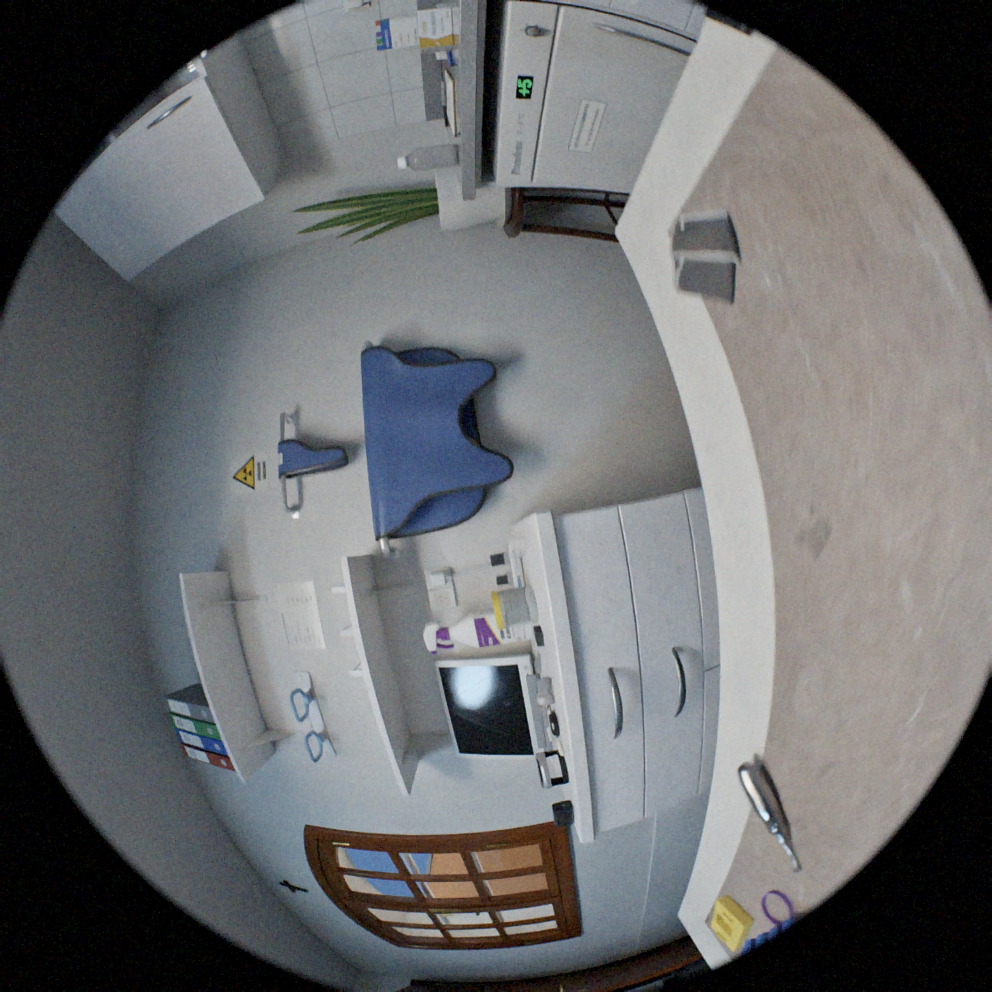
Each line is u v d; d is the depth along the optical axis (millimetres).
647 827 844
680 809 846
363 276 1105
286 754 844
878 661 118
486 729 852
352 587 766
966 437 55
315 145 672
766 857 146
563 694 516
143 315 938
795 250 150
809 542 205
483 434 1033
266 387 1028
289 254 1120
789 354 196
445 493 894
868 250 87
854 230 90
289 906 623
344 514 982
